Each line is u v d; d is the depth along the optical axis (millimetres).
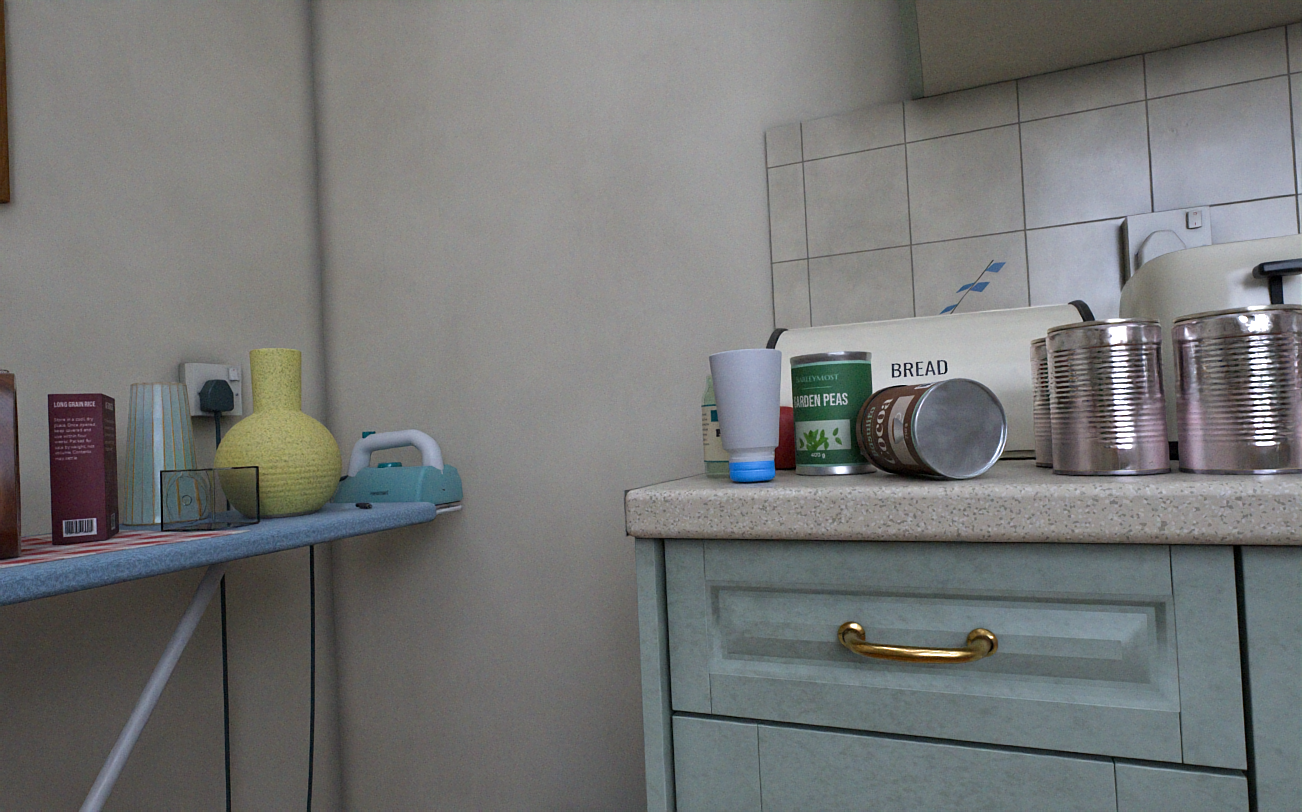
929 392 544
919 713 552
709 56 1224
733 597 614
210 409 1235
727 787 608
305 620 1462
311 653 1360
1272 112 934
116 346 1158
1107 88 1002
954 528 511
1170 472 532
